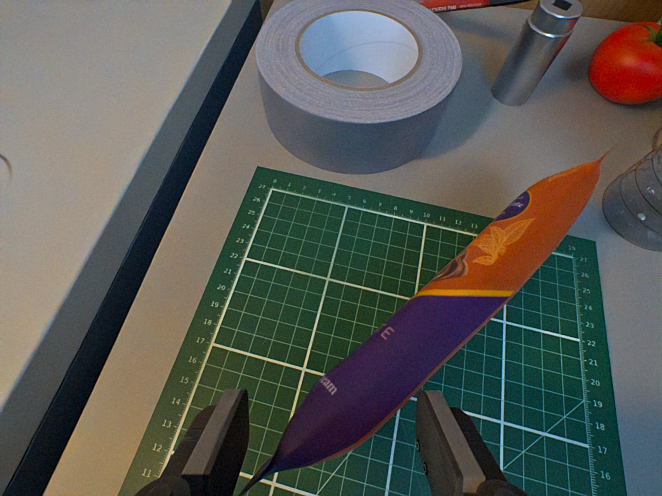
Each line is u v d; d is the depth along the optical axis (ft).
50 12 0.964
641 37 0.780
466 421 0.340
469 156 0.803
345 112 0.643
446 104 0.715
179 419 0.540
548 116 0.867
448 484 0.278
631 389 0.583
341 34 0.833
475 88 0.907
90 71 0.861
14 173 0.718
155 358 0.590
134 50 0.900
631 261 0.690
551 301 0.638
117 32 0.932
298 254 0.671
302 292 0.637
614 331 0.626
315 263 0.664
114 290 0.731
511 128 0.846
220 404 0.347
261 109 0.857
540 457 0.526
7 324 0.579
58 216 0.674
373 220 0.708
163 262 0.670
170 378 0.566
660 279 0.674
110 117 0.793
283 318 0.615
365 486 0.506
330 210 0.717
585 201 0.460
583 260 0.677
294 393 0.560
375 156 0.721
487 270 0.408
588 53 0.982
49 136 0.764
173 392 0.557
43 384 0.592
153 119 0.792
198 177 0.761
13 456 0.562
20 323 0.580
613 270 0.681
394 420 0.545
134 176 0.728
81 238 0.654
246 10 1.122
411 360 0.362
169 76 0.858
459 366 0.584
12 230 0.658
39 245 0.645
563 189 0.459
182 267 0.666
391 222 0.707
